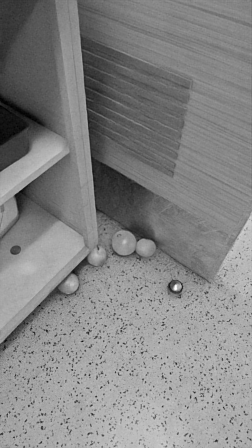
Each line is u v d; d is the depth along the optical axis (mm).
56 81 559
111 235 1120
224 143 630
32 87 617
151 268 1048
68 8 438
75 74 517
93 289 1004
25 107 682
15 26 531
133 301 983
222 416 809
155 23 555
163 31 555
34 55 549
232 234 792
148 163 810
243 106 554
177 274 1037
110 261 1061
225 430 791
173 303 981
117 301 982
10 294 857
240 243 1107
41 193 948
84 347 903
